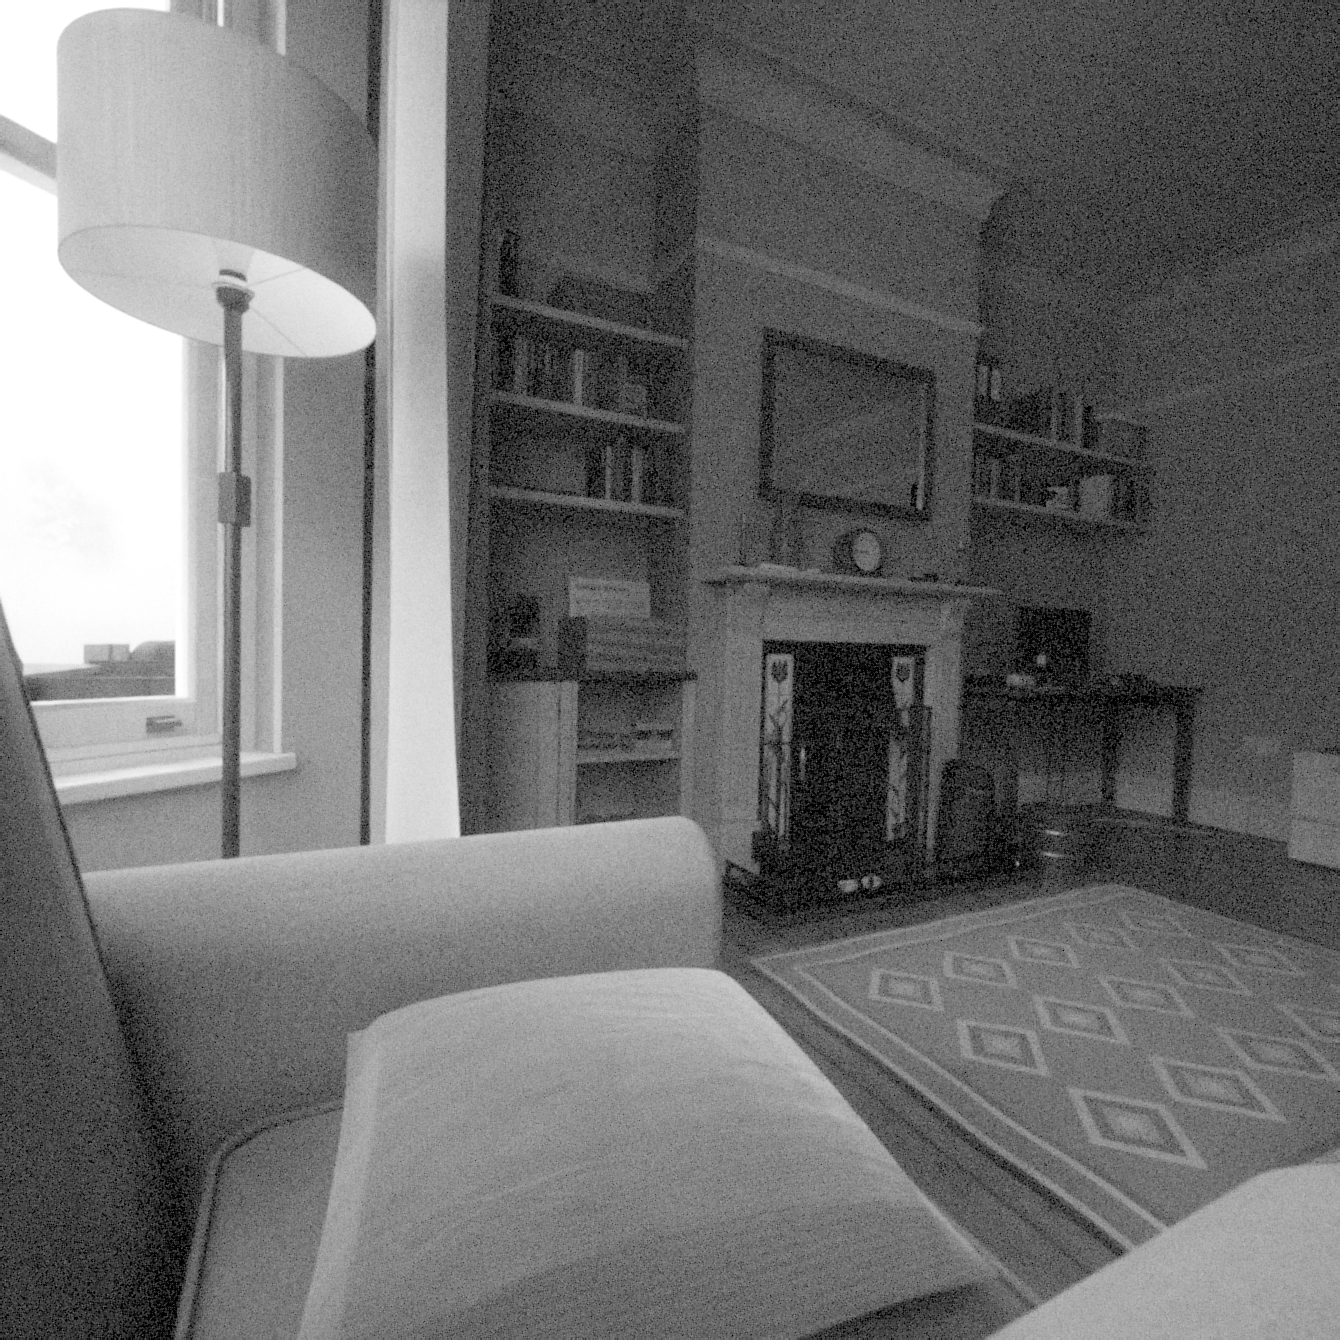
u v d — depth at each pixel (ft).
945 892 8.258
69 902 1.666
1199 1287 0.819
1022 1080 4.697
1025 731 12.830
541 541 8.672
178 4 4.045
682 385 8.456
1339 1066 4.950
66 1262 1.232
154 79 2.553
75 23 2.593
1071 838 9.100
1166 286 12.567
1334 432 10.685
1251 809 11.535
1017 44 7.778
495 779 7.142
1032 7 7.330
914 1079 4.679
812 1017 5.440
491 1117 1.427
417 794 3.817
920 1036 5.207
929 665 9.830
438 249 3.786
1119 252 11.713
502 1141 1.367
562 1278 1.160
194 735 4.055
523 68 8.125
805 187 8.788
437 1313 1.105
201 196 2.604
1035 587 12.793
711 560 8.402
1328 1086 4.713
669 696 8.344
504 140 8.281
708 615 8.414
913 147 9.247
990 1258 1.621
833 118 8.720
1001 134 9.126
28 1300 1.097
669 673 7.881
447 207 3.547
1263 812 11.390
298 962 2.081
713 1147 1.369
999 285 11.992
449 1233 1.210
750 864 8.473
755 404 8.589
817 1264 1.270
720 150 8.235
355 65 4.591
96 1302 1.308
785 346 8.678
